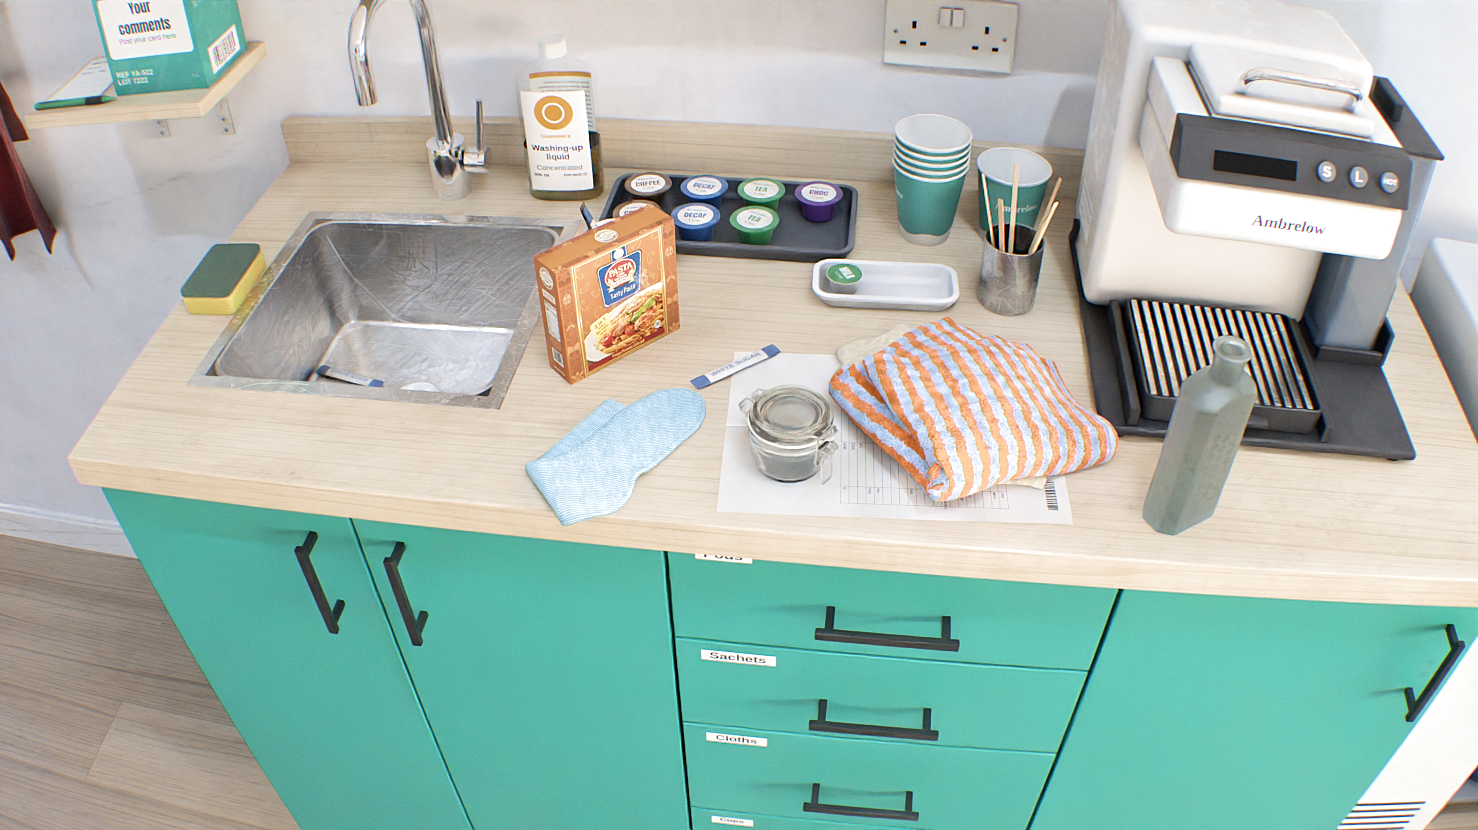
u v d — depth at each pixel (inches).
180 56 46.79
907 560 36.74
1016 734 44.35
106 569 82.28
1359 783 44.58
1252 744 43.15
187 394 42.33
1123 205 40.42
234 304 45.90
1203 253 41.21
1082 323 44.37
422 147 54.24
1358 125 32.09
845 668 42.67
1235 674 40.10
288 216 51.78
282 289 48.54
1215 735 42.96
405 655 46.51
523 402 41.48
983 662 41.34
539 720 48.40
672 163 53.16
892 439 37.69
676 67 50.52
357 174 54.39
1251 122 32.79
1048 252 48.05
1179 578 35.64
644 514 37.32
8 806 65.90
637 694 45.83
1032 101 49.08
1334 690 40.14
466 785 53.85
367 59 40.76
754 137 51.62
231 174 57.60
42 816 65.64
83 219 60.95
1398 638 37.62
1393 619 36.95
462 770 52.81
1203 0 38.01
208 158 57.02
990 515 36.91
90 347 68.37
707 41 49.43
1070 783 46.51
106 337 67.51
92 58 52.71
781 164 52.41
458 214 51.15
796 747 46.99
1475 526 35.65
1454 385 43.11
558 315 40.10
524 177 53.40
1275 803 46.21
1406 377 41.77
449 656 46.01
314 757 54.73
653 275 41.90
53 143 57.27
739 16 48.38
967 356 38.83
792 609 40.64
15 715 71.61
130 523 43.42
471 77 52.11
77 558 83.09
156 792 67.85
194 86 47.88
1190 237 40.84
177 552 44.22
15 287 65.56
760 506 37.44
